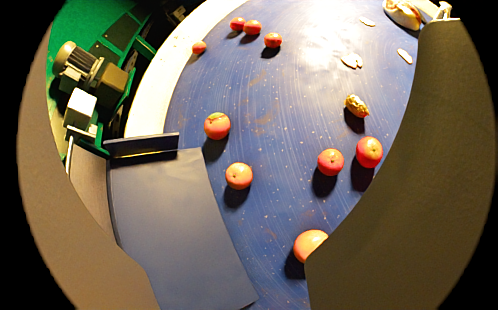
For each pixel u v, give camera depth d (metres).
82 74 0.185
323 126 0.287
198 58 0.468
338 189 0.251
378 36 0.281
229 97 0.372
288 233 0.259
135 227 0.176
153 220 0.202
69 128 0.095
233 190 0.312
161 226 0.205
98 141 0.314
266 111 0.331
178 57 0.457
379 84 0.261
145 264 0.151
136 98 0.348
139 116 0.359
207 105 0.389
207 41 0.487
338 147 0.268
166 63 0.423
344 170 0.255
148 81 0.378
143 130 0.370
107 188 0.177
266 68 0.361
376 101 0.258
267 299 0.225
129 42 0.548
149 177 0.235
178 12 1.038
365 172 0.240
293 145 0.297
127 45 0.531
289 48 0.358
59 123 0.148
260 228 0.277
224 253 0.237
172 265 0.177
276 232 0.266
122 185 0.195
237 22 0.400
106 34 0.342
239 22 0.400
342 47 0.311
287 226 0.263
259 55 0.380
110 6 0.295
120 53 0.472
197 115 0.392
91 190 0.130
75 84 0.166
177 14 1.045
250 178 0.279
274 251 0.257
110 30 0.367
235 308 0.174
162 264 0.169
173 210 0.232
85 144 0.134
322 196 0.258
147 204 0.210
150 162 0.248
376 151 0.203
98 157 0.168
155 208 0.215
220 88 0.390
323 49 0.327
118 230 0.153
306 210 0.261
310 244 0.197
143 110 0.372
